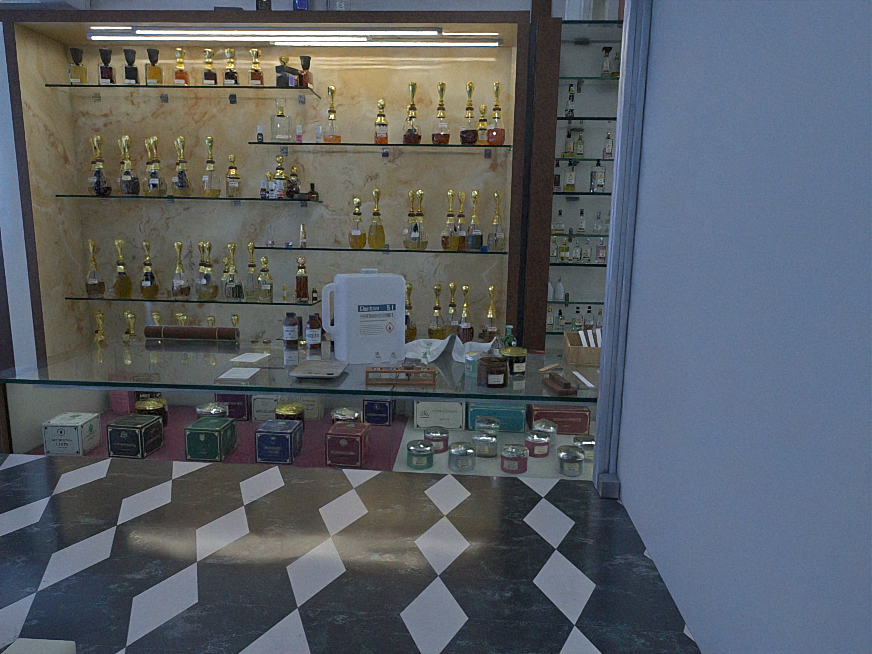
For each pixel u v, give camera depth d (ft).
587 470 4.852
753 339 1.550
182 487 2.899
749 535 1.540
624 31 2.657
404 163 8.906
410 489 2.923
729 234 1.717
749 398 1.563
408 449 4.813
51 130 8.624
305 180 9.029
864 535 1.096
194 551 2.340
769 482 1.446
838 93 1.216
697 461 1.906
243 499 2.785
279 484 2.952
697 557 1.883
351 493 2.867
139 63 8.865
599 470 2.949
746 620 1.544
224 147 9.010
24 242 8.368
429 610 2.008
